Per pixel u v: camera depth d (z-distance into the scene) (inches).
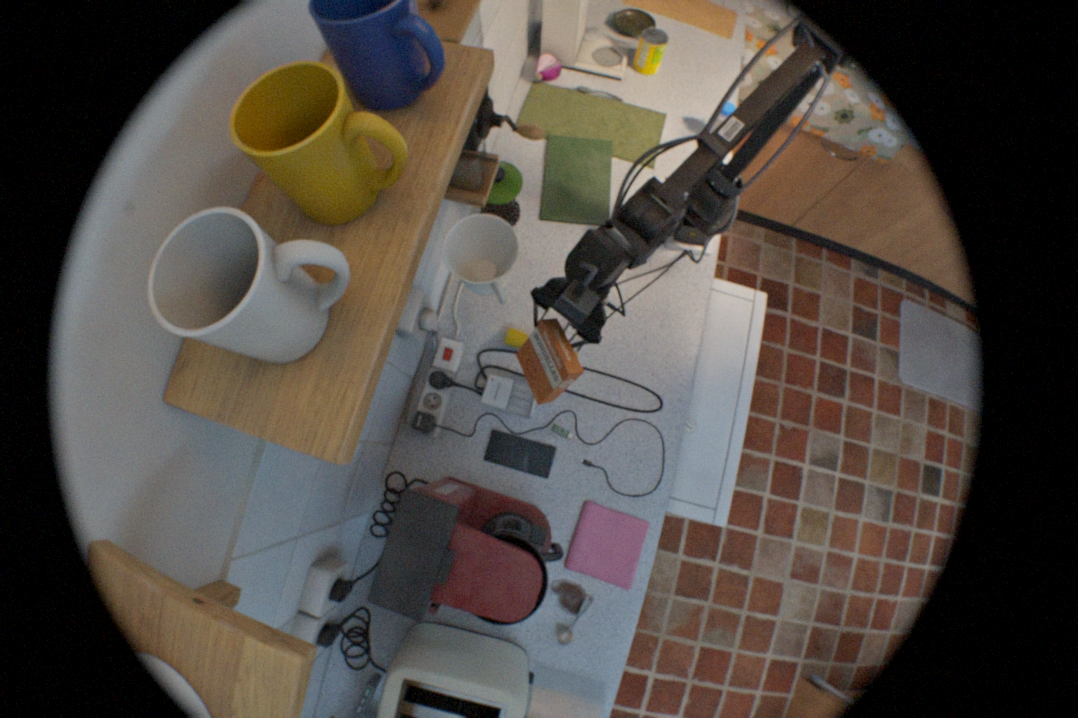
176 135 9.69
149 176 9.33
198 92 9.78
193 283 9.88
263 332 9.52
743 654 63.34
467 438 35.63
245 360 11.94
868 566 65.13
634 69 42.47
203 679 8.83
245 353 10.20
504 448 35.07
